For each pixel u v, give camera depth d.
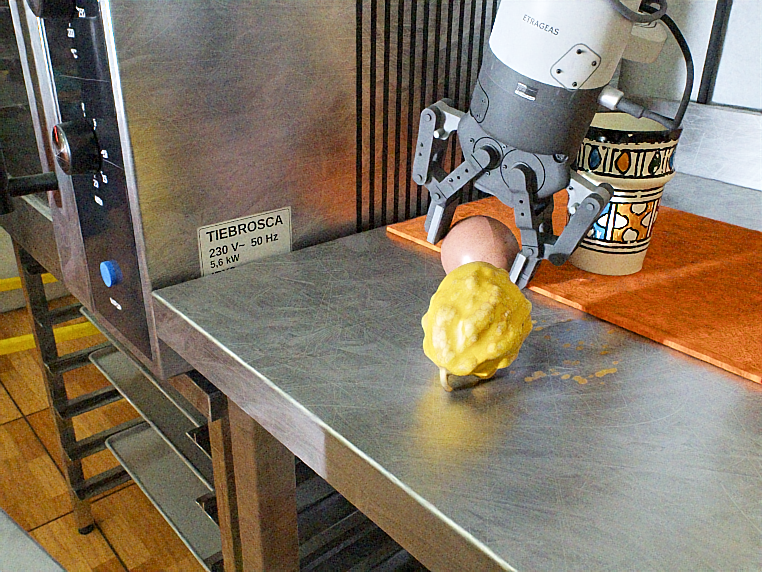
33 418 1.854
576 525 0.309
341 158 0.618
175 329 0.502
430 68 0.655
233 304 0.504
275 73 0.545
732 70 0.836
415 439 0.363
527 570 0.285
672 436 0.370
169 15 0.474
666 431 0.374
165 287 0.542
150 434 1.414
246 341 0.454
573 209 0.430
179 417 1.137
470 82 0.698
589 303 0.506
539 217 0.456
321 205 0.620
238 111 0.534
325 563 0.993
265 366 0.426
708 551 0.296
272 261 0.579
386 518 0.349
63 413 1.311
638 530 0.307
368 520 1.072
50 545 1.452
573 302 0.508
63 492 1.597
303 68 0.560
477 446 0.359
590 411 0.390
